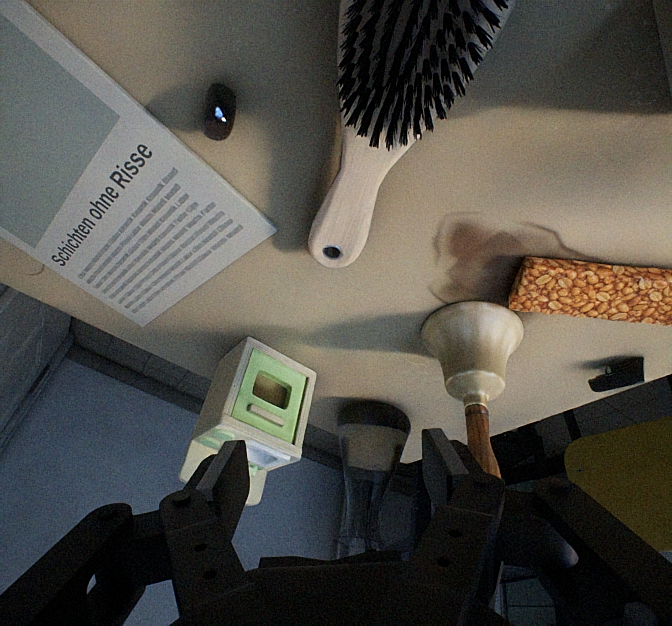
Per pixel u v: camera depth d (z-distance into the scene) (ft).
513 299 0.935
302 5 0.596
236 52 0.662
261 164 0.821
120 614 0.311
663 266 0.852
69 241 1.064
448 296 1.023
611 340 1.056
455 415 1.484
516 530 0.331
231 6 0.610
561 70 0.608
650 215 0.767
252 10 0.610
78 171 0.881
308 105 0.715
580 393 1.264
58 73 0.714
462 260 0.929
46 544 5.296
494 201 0.804
